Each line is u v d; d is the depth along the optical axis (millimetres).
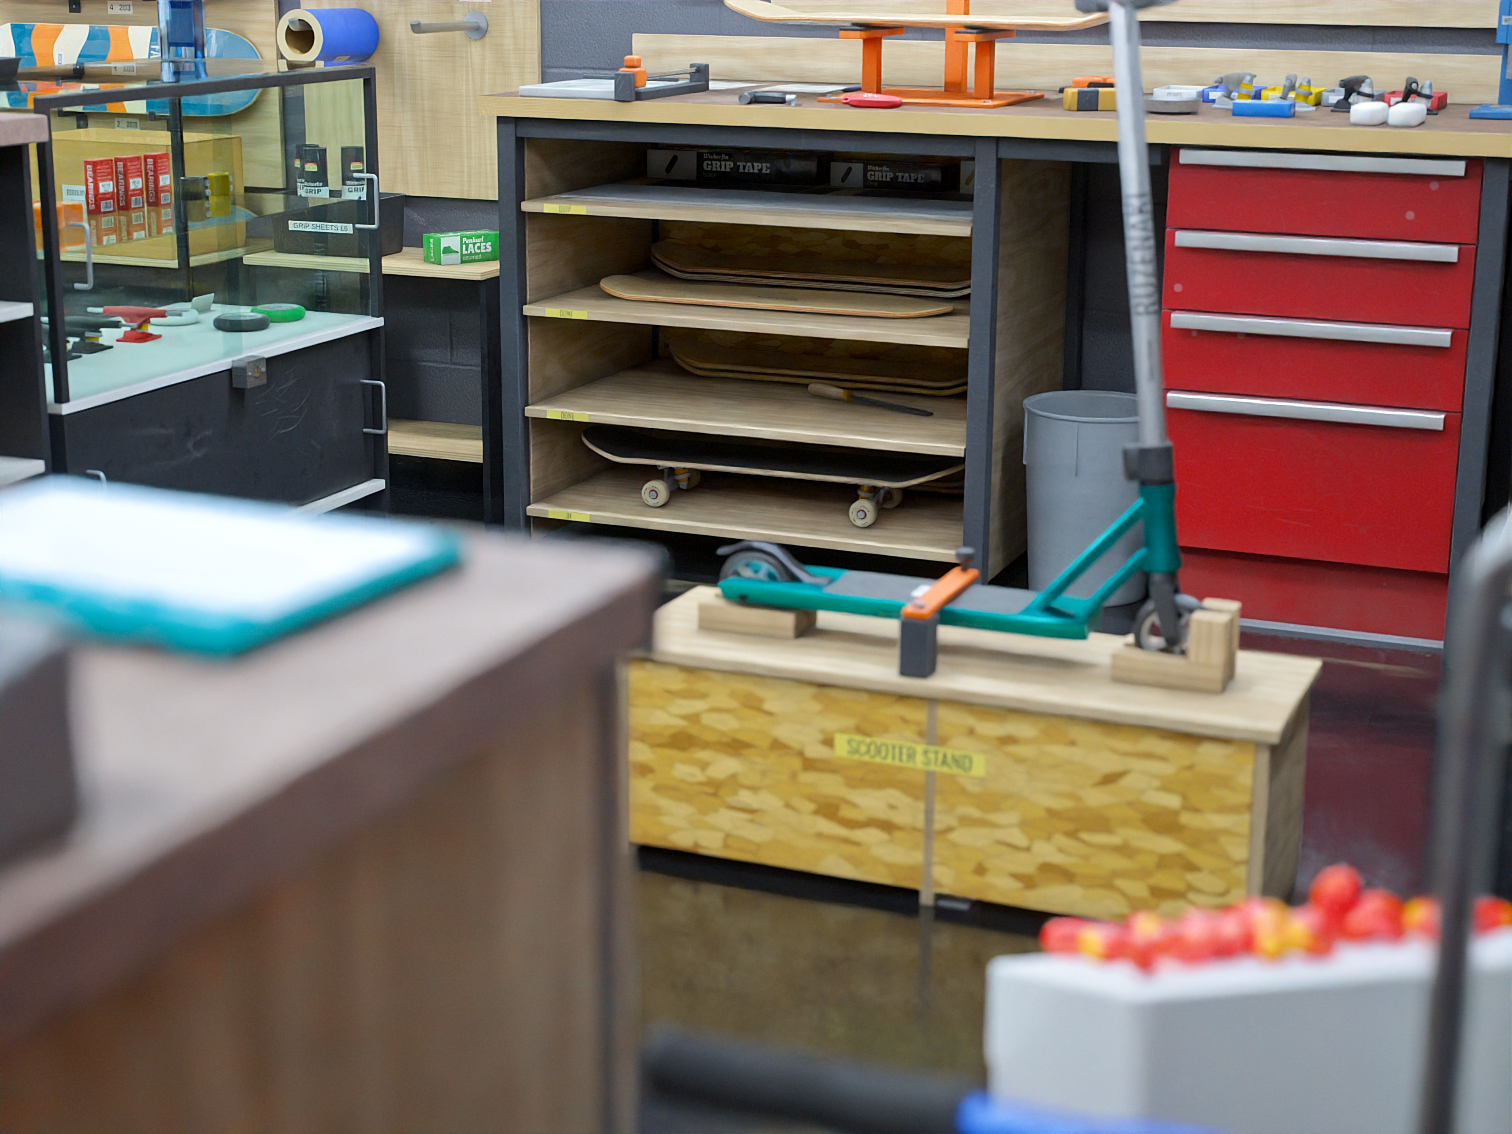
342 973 896
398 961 935
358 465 4740
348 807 868
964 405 4657
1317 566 4173
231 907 821
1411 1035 1324
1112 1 2782
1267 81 4539
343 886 890
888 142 4189
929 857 2997
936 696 2929
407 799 928
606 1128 1143
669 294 4639
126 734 857
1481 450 3914
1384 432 4008
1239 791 2816
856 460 4661
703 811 3109
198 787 805
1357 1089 1325
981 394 4228
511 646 975
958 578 3080
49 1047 736
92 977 736
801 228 4971
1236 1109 1310
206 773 818
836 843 3044
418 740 911
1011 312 4395
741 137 4295
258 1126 853
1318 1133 1327
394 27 5243
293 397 4497
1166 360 4124
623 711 1108
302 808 839
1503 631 1133
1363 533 4063
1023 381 4522
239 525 1098
